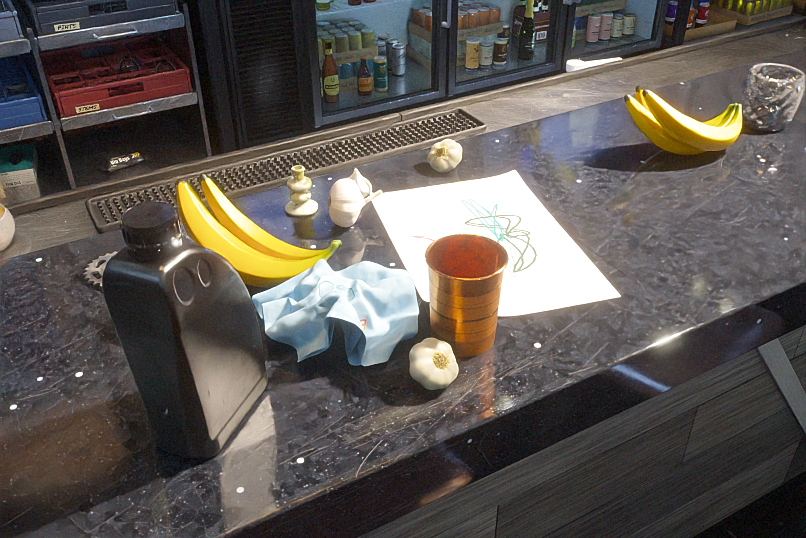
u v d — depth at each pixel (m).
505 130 1.207
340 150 1.165
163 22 2.889
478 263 0.789
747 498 1.817
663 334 0.804
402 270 0.855
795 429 1.748
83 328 0.817
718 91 1.329
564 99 1.340
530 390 0.738
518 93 1.363
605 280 0.881
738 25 4.560
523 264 0.907
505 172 1.095
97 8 3.258
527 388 0.740
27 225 1.013
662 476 1.523
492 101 1.335
